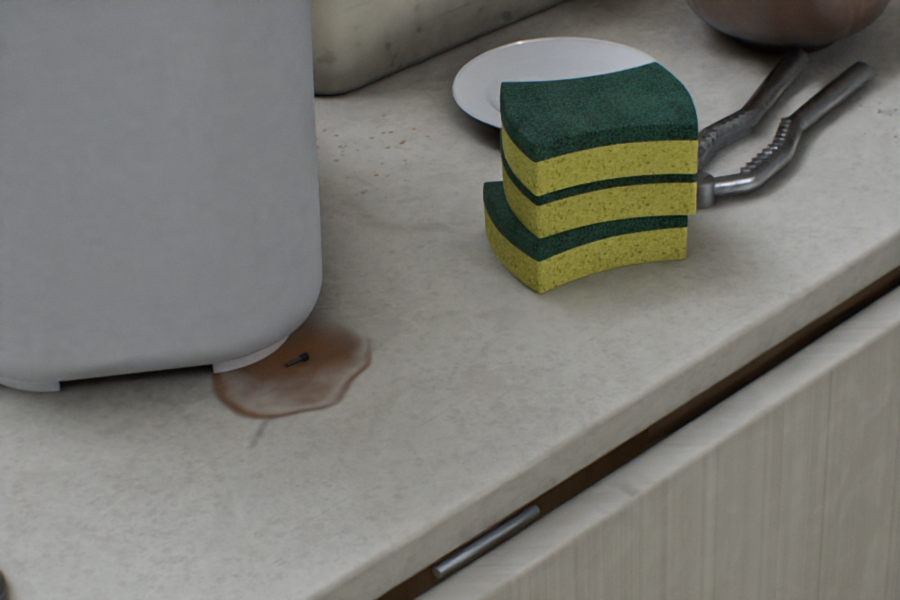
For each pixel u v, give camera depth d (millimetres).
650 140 1062
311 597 902
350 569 916
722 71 1286
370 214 1162
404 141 1228
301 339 1063
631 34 1333
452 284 1100
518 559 958
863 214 1141
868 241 1118
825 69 1284
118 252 987
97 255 986
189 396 1027
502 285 1098
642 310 1073
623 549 1000
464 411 1008
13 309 998
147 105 948
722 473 1036
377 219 1158
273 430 1002
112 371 1025
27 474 981
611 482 1002
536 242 1077
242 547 931
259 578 913
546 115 1070
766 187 1169
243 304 1016
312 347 1057
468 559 959
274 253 1011
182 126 957
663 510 1012
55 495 967
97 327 1008
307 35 979
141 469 981
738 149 1205
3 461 990
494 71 1270
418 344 1056
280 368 1043
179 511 954
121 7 921
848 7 1254
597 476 1111
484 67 1272
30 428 1011
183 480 972
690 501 1025
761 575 1096
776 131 1191
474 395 1018
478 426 998
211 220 985
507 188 1105
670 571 1035
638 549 1009
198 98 950
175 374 1043
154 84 943
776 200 1157
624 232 1097
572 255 1090
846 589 1165
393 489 961
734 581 1079
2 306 998
